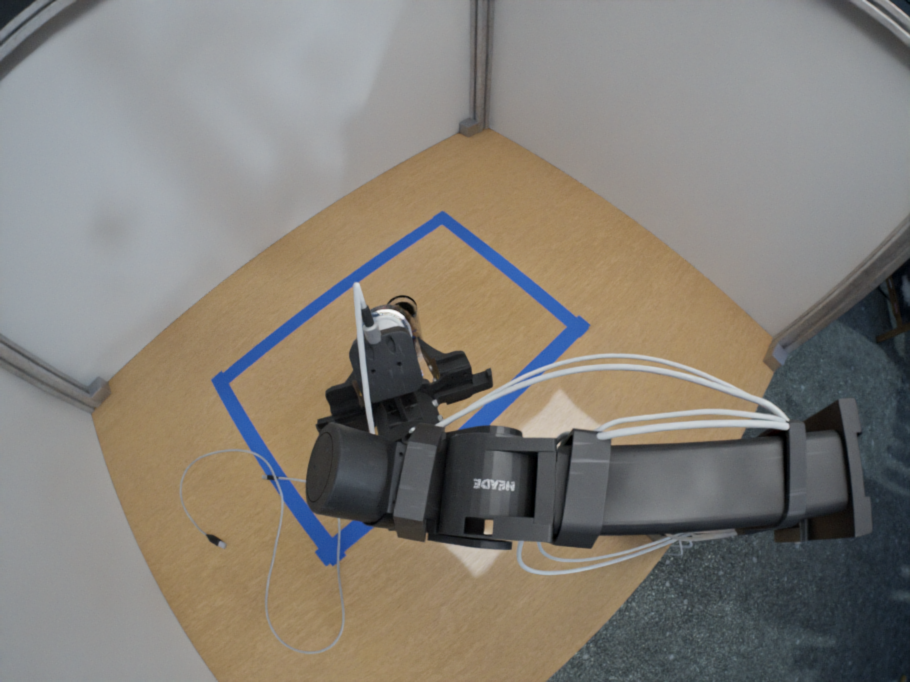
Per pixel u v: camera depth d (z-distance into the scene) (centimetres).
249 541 53.8
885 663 64.8
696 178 63.1
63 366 54.7
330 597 50.4
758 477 16.8
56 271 44.5
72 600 28.9
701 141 57.1
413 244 79.9
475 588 51.3
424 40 68.6
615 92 64.0
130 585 42.3
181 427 62.4
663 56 51.1
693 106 53.6
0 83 19.6
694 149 59.4
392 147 86.6
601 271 76.4
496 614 49.3
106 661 26.4
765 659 85.9
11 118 24.4
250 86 52.3
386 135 82.6
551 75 72.1
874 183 34.4
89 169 40.2
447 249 79.1
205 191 60.2
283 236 89.7
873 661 68.6
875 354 140.5
